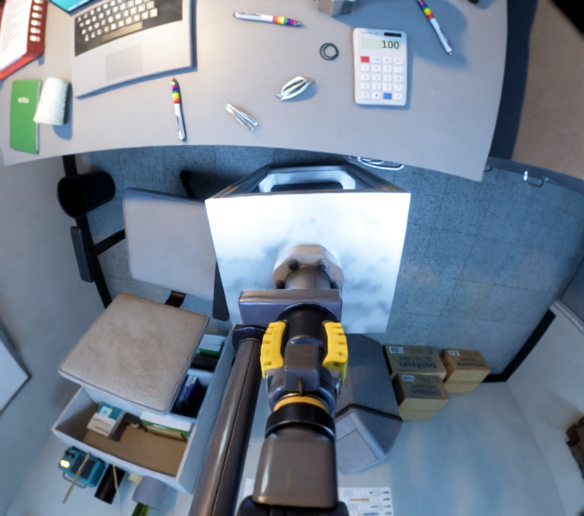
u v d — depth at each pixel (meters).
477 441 1.256
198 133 0.462
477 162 0.419
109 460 0.902
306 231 0.522
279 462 0.105
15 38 0.293
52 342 1.187
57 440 1.075
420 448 1.275
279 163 1.144
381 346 1.689
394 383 1.453
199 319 0.930
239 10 0.328
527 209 1.055
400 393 1.348
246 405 0.316
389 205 0.471
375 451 0.951
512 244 1.177
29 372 0.997
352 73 0.375
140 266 0.981
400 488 1.068
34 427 0.968
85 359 0.671
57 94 0.380
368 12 0.308
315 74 0.385
